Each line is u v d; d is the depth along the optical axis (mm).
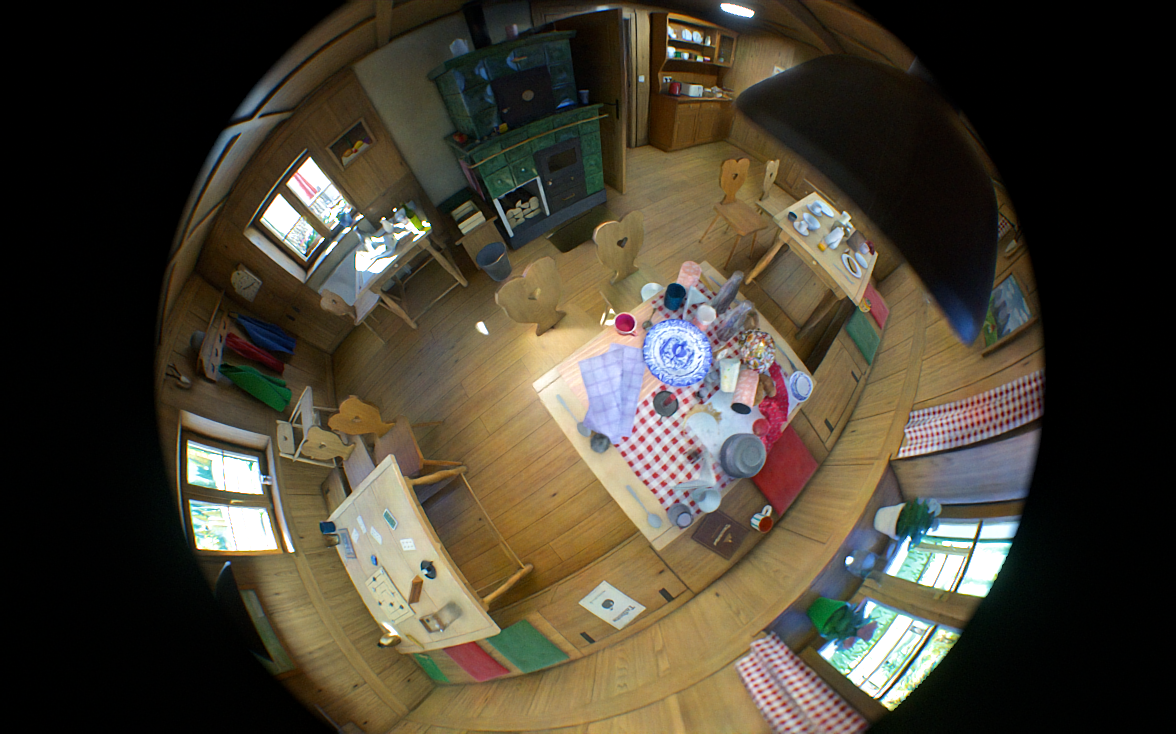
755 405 837
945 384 375
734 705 195
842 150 63
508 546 1339
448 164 1650
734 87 1831
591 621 878
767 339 790
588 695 474
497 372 1808
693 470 825
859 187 67
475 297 2043
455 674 677
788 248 1951
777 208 1628
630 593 924
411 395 1807
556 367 977
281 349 1141
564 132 1417
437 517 1491
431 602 676
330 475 1162
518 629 839
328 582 627
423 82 771
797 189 2139
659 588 922
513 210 1890
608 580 956
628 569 969
